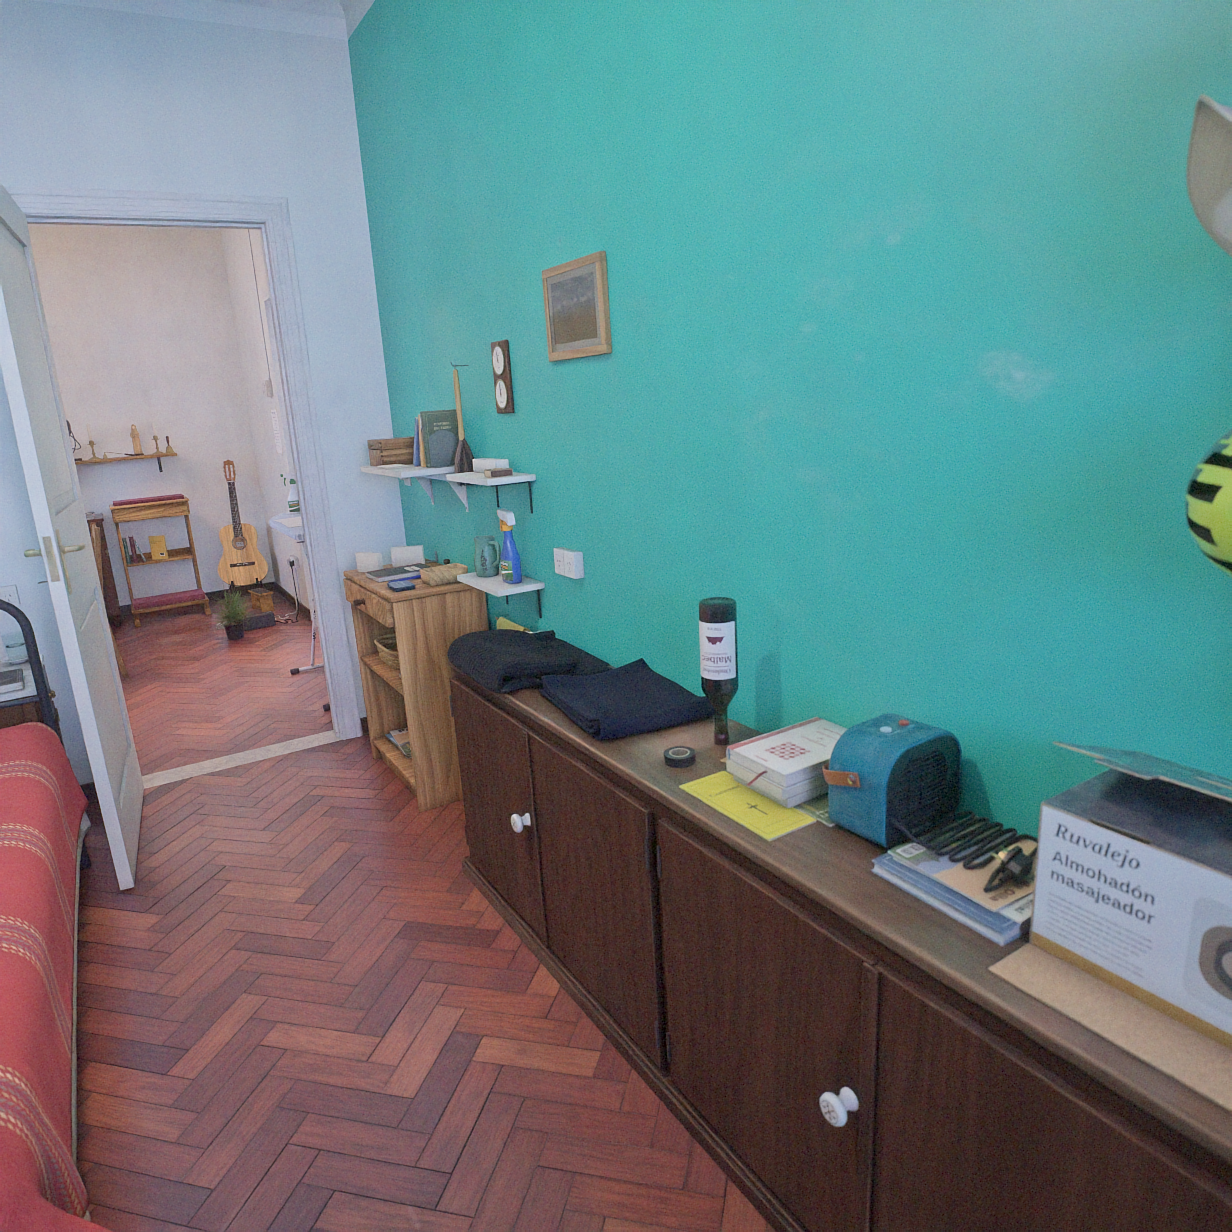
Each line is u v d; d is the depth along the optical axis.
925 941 1.091
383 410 3.607
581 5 1.909
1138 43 0.975
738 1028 1.447
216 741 3.847
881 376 1.389
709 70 1.597
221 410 6.642
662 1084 1.726
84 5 2.825
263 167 3.202
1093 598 1.151
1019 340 1.174
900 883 1.214
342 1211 1.528
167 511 6.319
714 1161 1.583
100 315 6.109
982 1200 1.032
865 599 1.509
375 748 3.532
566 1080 1.804
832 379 1.481
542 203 2.219
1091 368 1.096
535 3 2.072
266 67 3.142
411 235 3.053
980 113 1.158
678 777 1.606
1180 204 0.971
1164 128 0.970
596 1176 1.571
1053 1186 0.936
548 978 2.131
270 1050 1.938
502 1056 1.882
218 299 6.486
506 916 2.355
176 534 6.639
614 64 1.846
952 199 1.220
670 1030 1.663
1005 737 1.311
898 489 1.402
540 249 2.272
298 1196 1.563
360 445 3.585
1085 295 1.085
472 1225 1.489
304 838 2.915
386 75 2.987
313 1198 1.557
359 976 2.180
